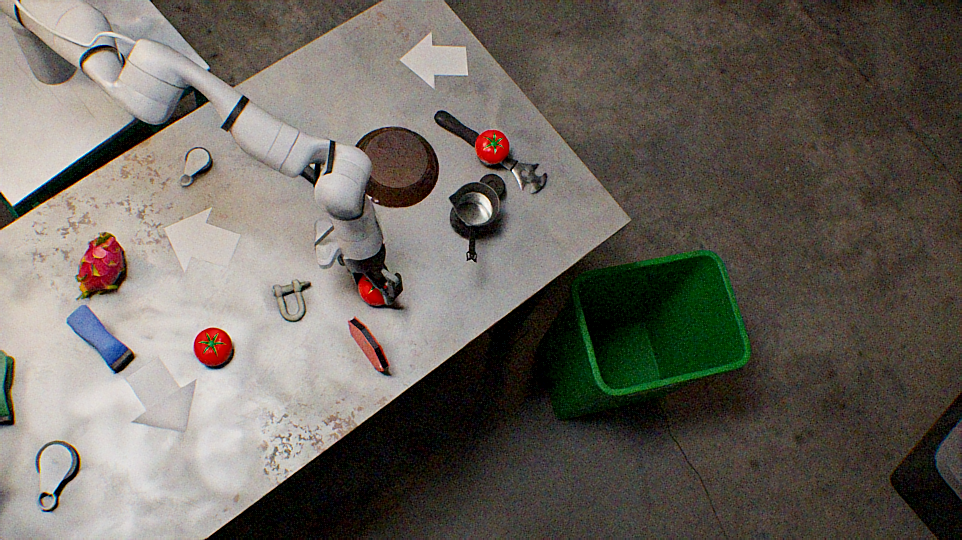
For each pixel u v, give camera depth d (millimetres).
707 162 2915
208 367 1640
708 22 3096
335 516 2399
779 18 3152
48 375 1591
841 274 2861
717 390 2673
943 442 2348
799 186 2941
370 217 1481
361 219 1450
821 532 2581
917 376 2788
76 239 1676
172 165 1751
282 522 2374
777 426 2665
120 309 1648
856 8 3227
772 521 2571
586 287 2252
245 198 1752
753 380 2700
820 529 2584
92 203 1703
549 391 2576
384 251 1583
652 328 2656
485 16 2964
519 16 2984
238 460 1596
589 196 1864
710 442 2618
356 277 1698
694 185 2880
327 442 1630
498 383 2581
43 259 1655
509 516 2467
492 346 2613
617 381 2633
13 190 1687
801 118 3029
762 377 2707
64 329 1621
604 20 3031
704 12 3107
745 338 2189
